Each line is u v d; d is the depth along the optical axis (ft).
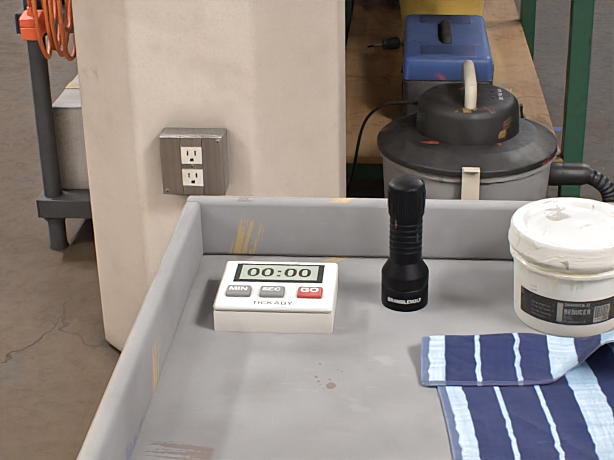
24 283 8.418
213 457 2.160
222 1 6.163
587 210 2.614
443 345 2.449
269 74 6.401
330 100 6.760
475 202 2.809
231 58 6.296
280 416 2.278
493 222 2.812
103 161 6.915
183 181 6.465
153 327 2.330
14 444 6.637
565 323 2.508
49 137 8.521
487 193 7.196
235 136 6.489
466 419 2.250
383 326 2.584
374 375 2.405
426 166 7.176
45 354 7.529
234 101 6.401
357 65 10.745
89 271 8.574
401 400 2.321
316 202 2.830
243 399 2.333
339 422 2.257
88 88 6.795
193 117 6.459
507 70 10.565
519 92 10.010
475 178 7.086
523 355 2.429
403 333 2.555
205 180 6.458
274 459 2.153
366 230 2.846
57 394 7.105
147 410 2.302
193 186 6.479
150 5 6.200
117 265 7.173
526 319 2.569
